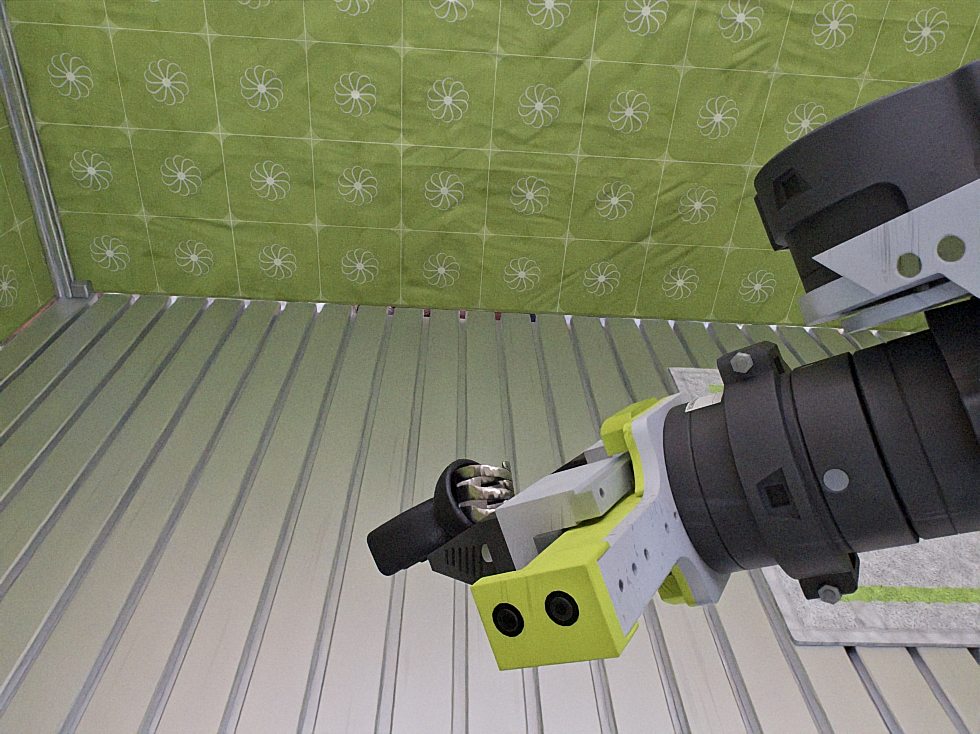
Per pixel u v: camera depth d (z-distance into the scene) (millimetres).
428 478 629
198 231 859
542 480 232
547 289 910
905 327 950
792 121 806
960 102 171
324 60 762
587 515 193
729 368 211
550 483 219
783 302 927
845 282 183
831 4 744
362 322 875
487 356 823
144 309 867
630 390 790
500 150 816
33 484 589
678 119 802
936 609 531
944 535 187
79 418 671
